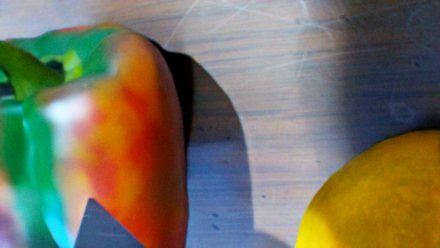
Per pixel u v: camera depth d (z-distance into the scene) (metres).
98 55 0.239
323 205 0.215
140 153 0.227
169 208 0.243
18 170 0.225
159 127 0.231
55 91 0.221
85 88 0.220
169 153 0.237
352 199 0.207
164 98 0.233
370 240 0.196
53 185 0.223
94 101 0.219
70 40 0.258
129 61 0.229
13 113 0.224
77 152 0.220
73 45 0.254
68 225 0.229
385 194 0.201
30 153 0.225
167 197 0.241
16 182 0.225
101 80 0.222
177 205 0.246
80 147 0.219
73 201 0.224
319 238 0.209
